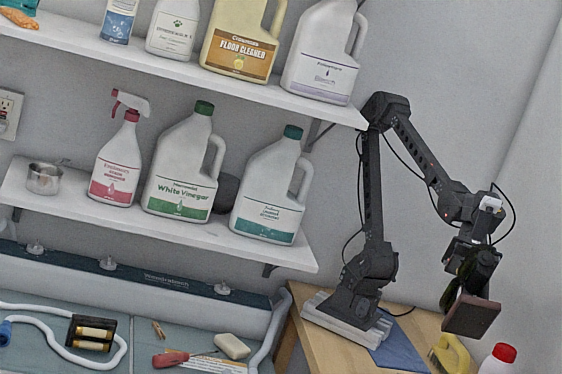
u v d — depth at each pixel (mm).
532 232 2324
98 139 2382
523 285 2304
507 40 2452
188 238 2184
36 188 2148
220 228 2304
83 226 2454
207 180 2250
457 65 2455
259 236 2299
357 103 2450
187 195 2247
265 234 2298
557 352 2090
